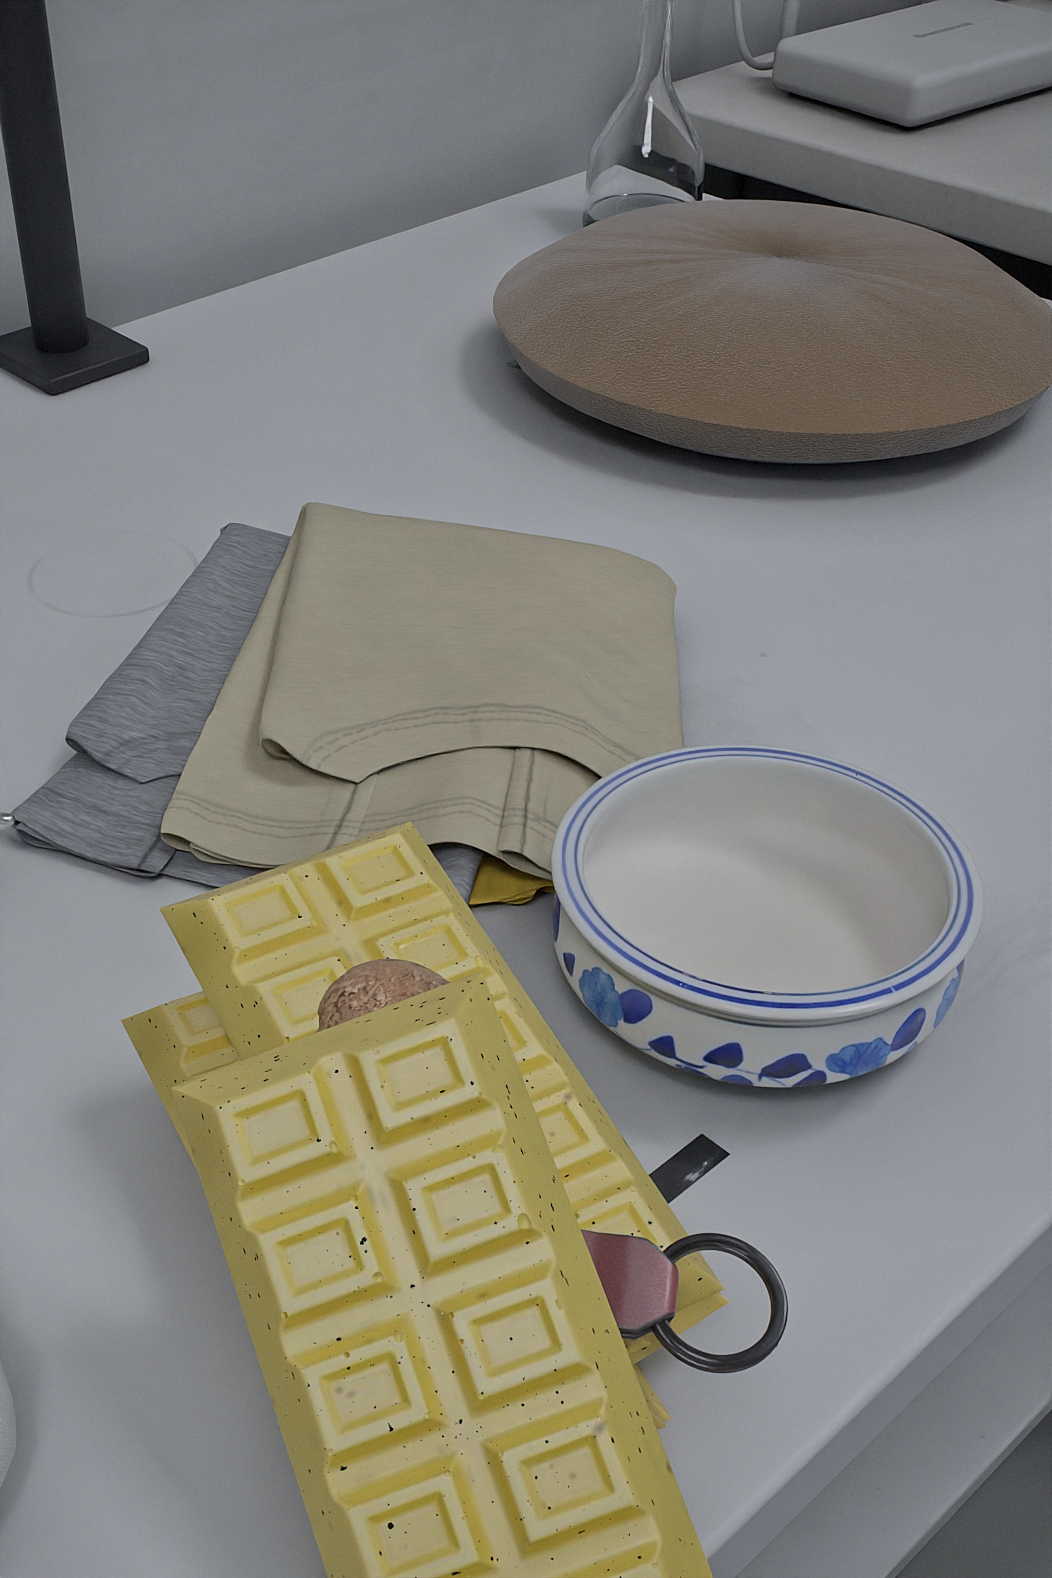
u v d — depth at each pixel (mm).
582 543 650
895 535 715
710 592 682
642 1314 354
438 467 771
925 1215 441
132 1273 431
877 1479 927
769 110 1077
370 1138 359
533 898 540
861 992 439
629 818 524
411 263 966
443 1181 353
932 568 694
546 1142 362
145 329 900
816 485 751
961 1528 1137
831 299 765
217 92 926
